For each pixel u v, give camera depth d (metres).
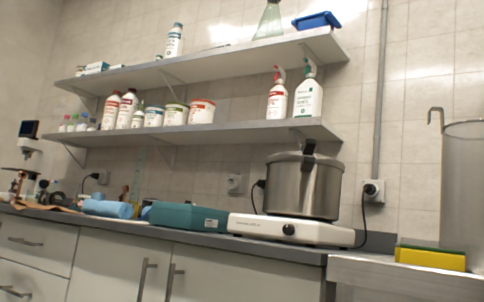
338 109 1.425
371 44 1.412
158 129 1.616
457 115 1.196
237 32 1.802
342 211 1.327
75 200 1.735
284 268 0.771
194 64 1.654
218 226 1.096
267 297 0.777
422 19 1.328
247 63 1.577
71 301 1.113
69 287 1.133
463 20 1.252
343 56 1.412
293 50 1.415
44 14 2.756
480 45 1.206
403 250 0.699
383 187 1.239
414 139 1.251
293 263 0.763
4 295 1.318
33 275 1.250
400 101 1.304
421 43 1.310
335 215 1.010
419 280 0.599
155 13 2.195
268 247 0.757
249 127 1.353
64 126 2.175
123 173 2.024
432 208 1.175
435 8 1.312
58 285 1.164
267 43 1.396
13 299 1.282
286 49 1.414
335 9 1.532
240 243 0.795
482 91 1.173
